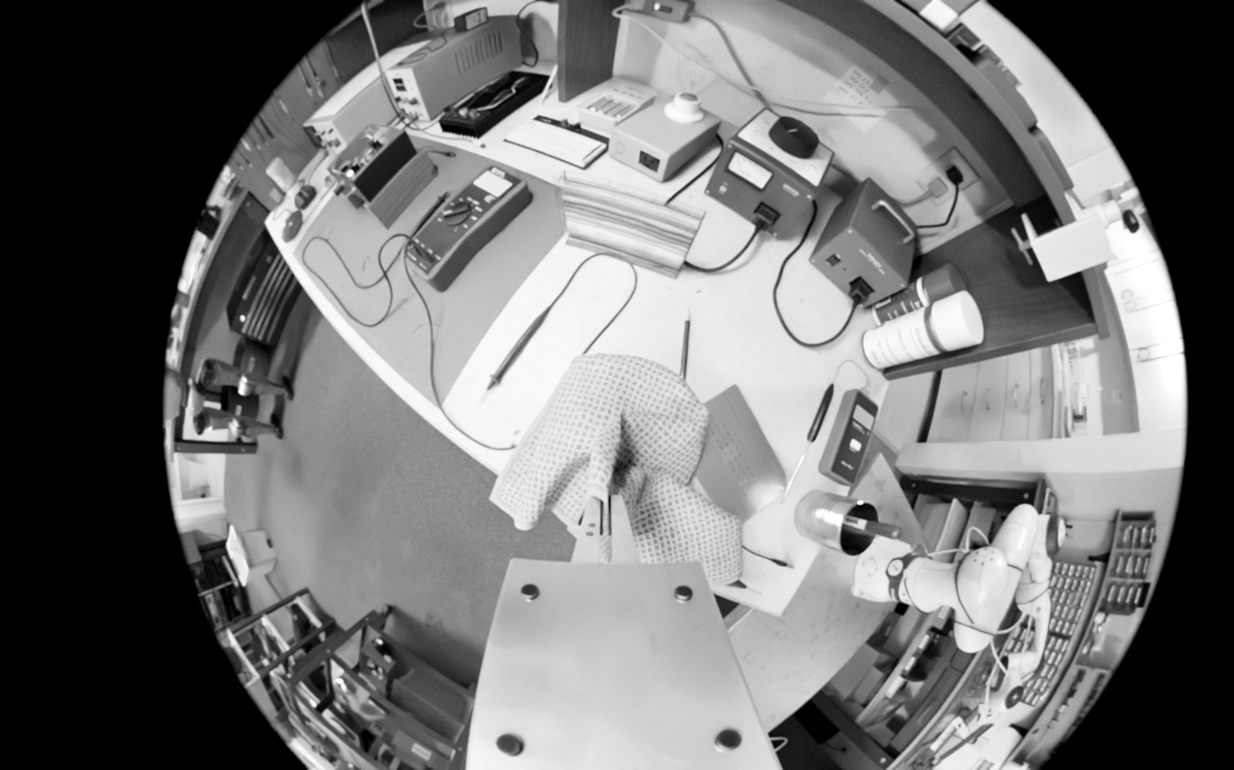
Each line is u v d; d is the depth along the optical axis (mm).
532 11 222
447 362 311
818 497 366
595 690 56
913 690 751
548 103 362
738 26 229
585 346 350
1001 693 225
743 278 401
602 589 90
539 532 1044
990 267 268
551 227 349
